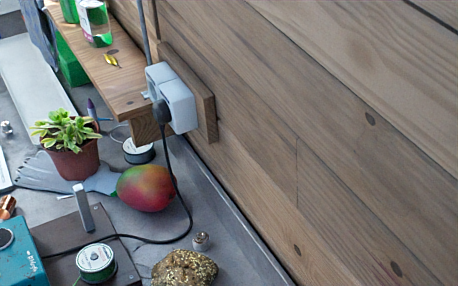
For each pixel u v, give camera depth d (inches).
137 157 58.05
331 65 29.94
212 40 42.61
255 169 43.56
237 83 41.25
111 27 62.14
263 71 37.04
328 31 29.16
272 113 38.11
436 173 25.59
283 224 42.37
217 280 48.26
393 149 27.76
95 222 52.48
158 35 52.72
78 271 48.43
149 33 55.33
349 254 35.08
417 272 29.40
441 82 23.40
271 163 40.70
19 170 58.21
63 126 55.07
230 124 45.01
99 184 56.20
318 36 30.10
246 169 45.15
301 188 37.82
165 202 52.58
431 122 24.71
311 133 34.25
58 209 54.89
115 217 53.77
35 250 47.88
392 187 28.87
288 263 44.13
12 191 56.92
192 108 47.43
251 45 37.31
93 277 47.38
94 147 55.70
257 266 47.82
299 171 37.26
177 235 51.84
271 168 40.98
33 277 46.03
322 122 32.72
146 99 53.01
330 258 37.49
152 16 51.86
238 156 45.72
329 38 29.29
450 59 22.56
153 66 50.00
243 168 45.63
